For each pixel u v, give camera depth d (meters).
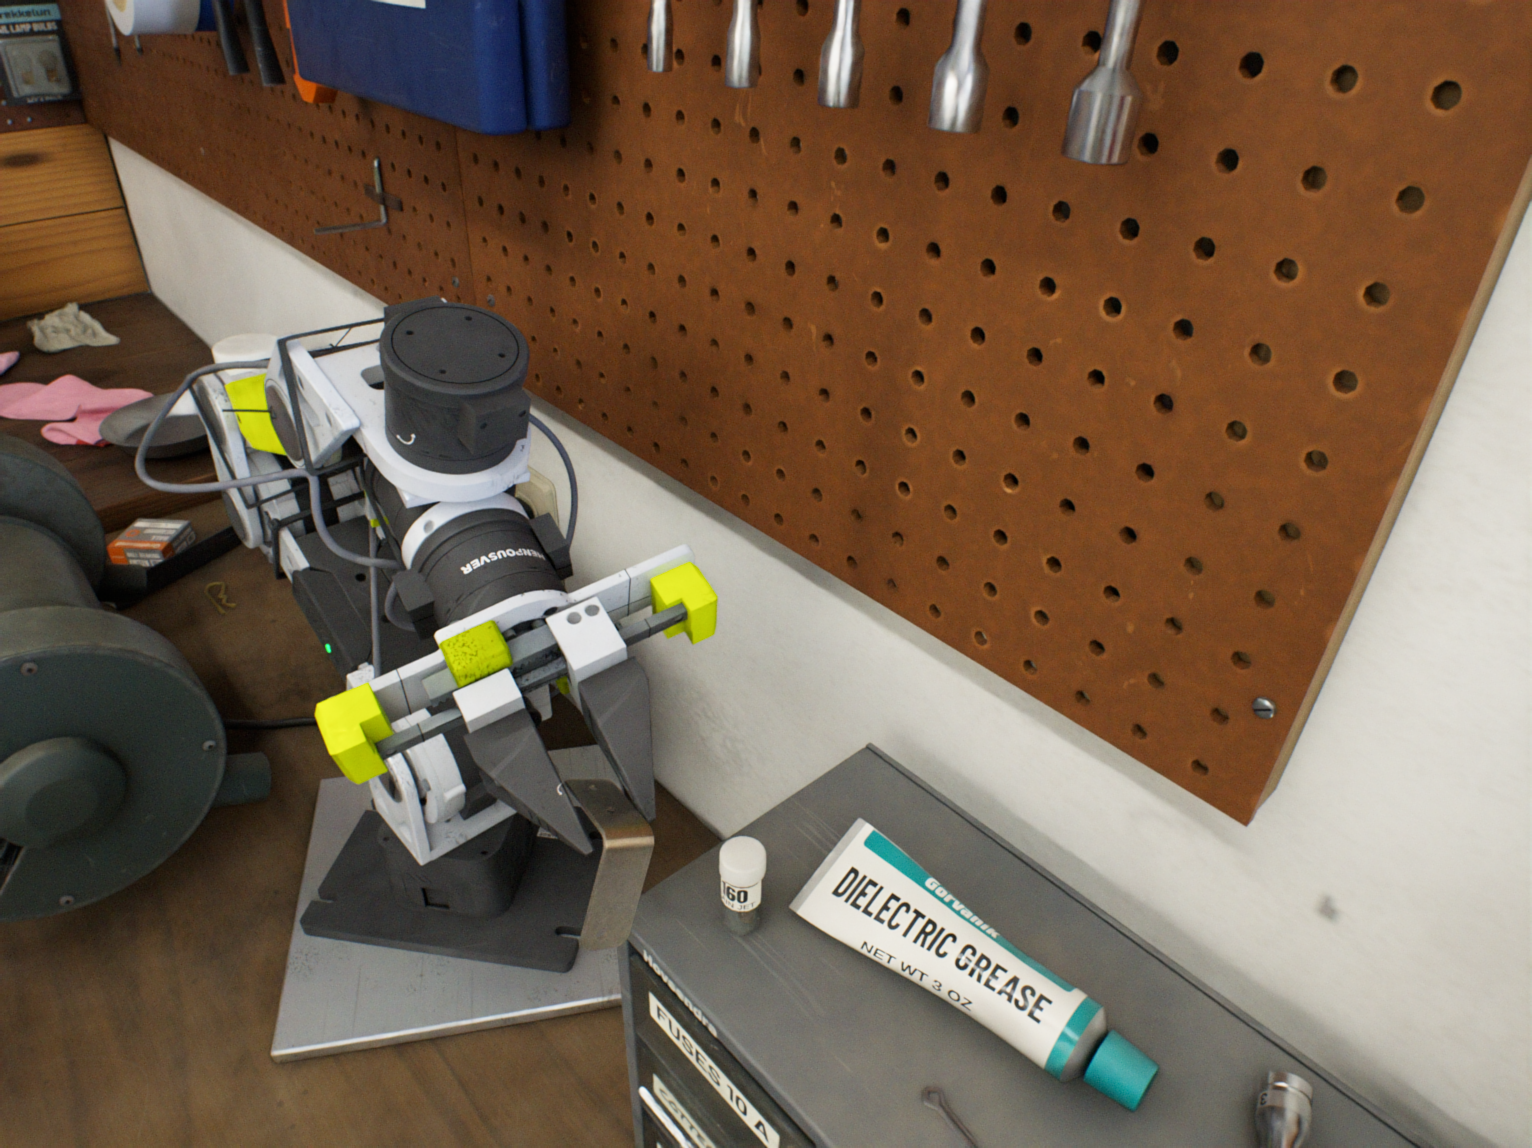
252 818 0.715
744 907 0.390
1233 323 0.293
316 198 0.816
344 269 0.824
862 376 0.418
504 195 0.585
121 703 0.556
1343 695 0.334
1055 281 0.333
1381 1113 0.344
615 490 0.662
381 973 0.602
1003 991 0.353
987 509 0.393
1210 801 0.362
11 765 0.521
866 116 0.367
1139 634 0.359
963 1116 0.342
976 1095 0.348
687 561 0.432
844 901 0.403
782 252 0.427
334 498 0.618
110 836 0.585
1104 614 0.368
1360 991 0.369
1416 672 0.313
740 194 0.433
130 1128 0.526
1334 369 0.276
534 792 0.374
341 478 0.617
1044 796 0.462
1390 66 0.240
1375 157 0.250
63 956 0.612
